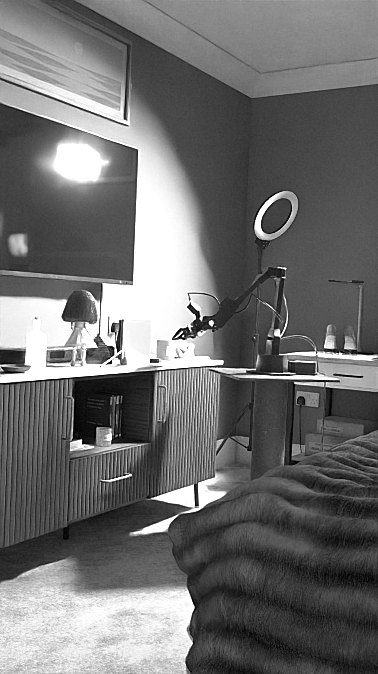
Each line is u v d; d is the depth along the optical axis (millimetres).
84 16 3402
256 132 4807
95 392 3344
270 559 970
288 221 4414
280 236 4728
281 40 4086
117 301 3764
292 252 4687
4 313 3125
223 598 962
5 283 3121
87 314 2981
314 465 1179
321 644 896
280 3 3592
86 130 3316
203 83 4328
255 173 4813
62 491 2787
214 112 4448
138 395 3296
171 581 2736
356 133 4472
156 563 2919
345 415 4520
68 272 3265
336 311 4544
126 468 3117
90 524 3393
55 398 2728
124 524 3416
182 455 3481
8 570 2772
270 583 951
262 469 3240
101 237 3441
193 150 4278
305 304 4646
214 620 970
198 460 3607
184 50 4114
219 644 937
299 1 3558
